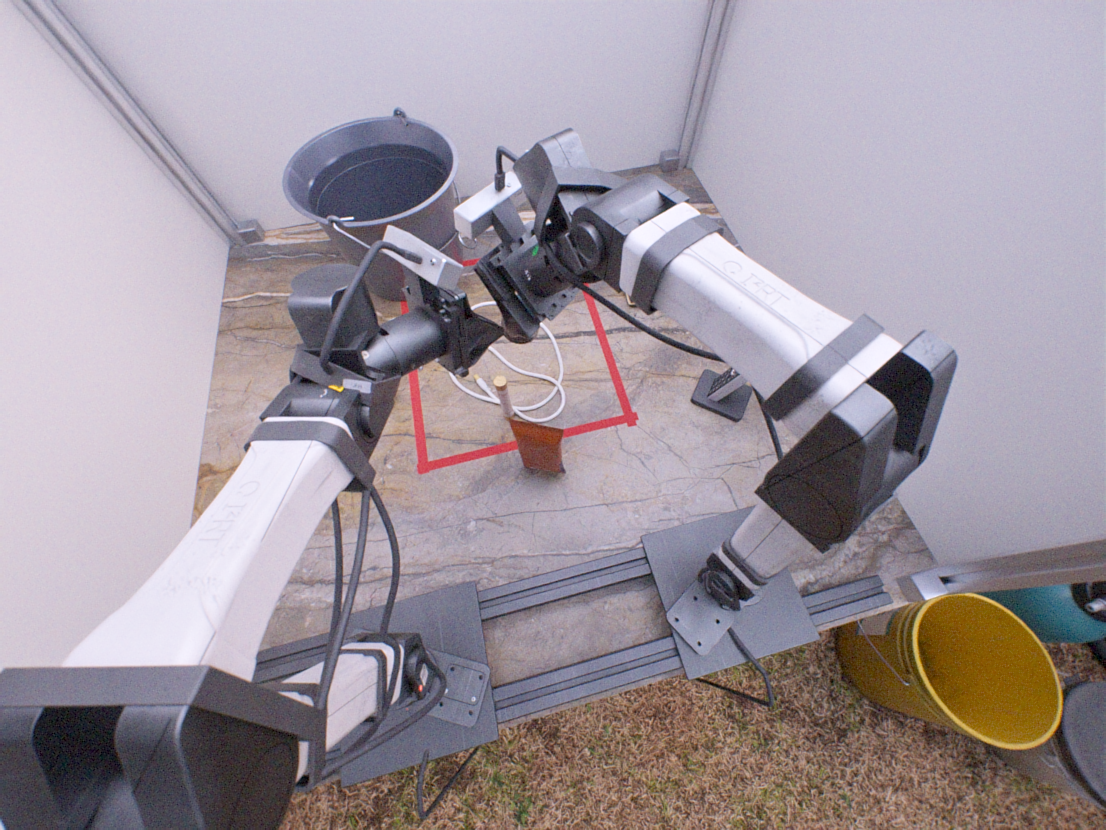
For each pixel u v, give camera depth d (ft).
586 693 1.860
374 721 1.277
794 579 2.190
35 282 1.819
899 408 0.869
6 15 1.962
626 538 2.287
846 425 0.735
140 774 0.592
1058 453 1.611
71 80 2.228
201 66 2.454
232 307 3.026
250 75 2.542
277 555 0.880
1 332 1.652
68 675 0.616
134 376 2.195
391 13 2.461
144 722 0.582
